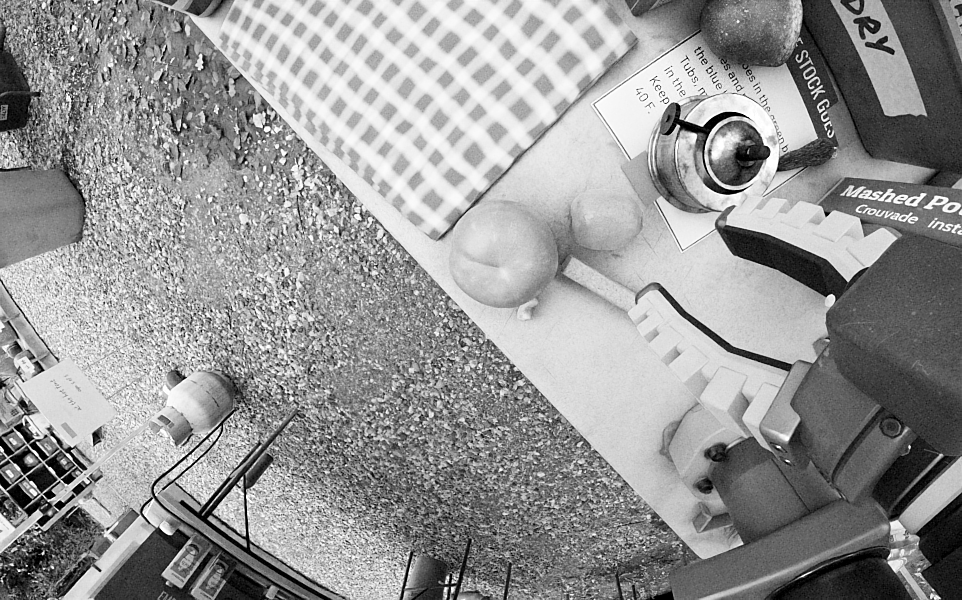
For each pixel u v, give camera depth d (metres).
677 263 0.249
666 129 0.170
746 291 0.246
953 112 0.085
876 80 0.122
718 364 0.080
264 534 2.579
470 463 1.486
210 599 0.772
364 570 2.454
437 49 0.206
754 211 0.097
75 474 3.189
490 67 0.207
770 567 0.155
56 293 1.689
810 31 0.146
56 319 1.850
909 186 0.127
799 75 0.164
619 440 0.340
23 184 0.952
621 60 0.193
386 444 1.529
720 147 0.163
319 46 0.213
